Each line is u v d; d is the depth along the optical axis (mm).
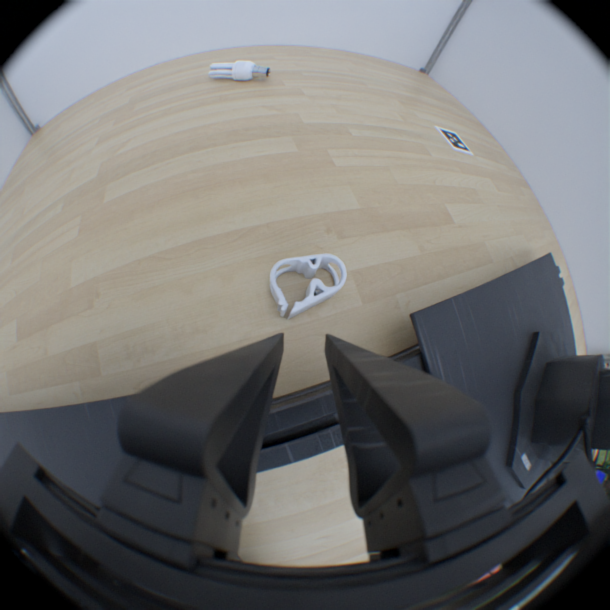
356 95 298
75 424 87
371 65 387
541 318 183
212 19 214
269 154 221
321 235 204
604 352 221
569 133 173
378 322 192
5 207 129
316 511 142
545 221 347
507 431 139
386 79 362
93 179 179
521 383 149
